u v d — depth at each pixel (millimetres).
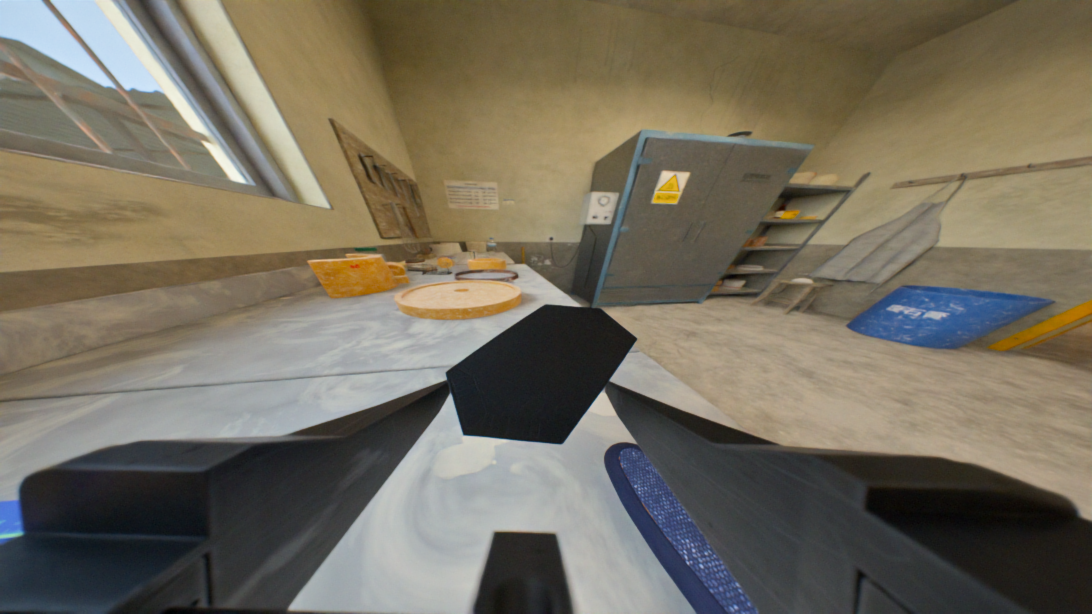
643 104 1537
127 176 313
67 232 264
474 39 1243
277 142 604
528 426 79
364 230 898
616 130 1613
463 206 1805
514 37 1258
